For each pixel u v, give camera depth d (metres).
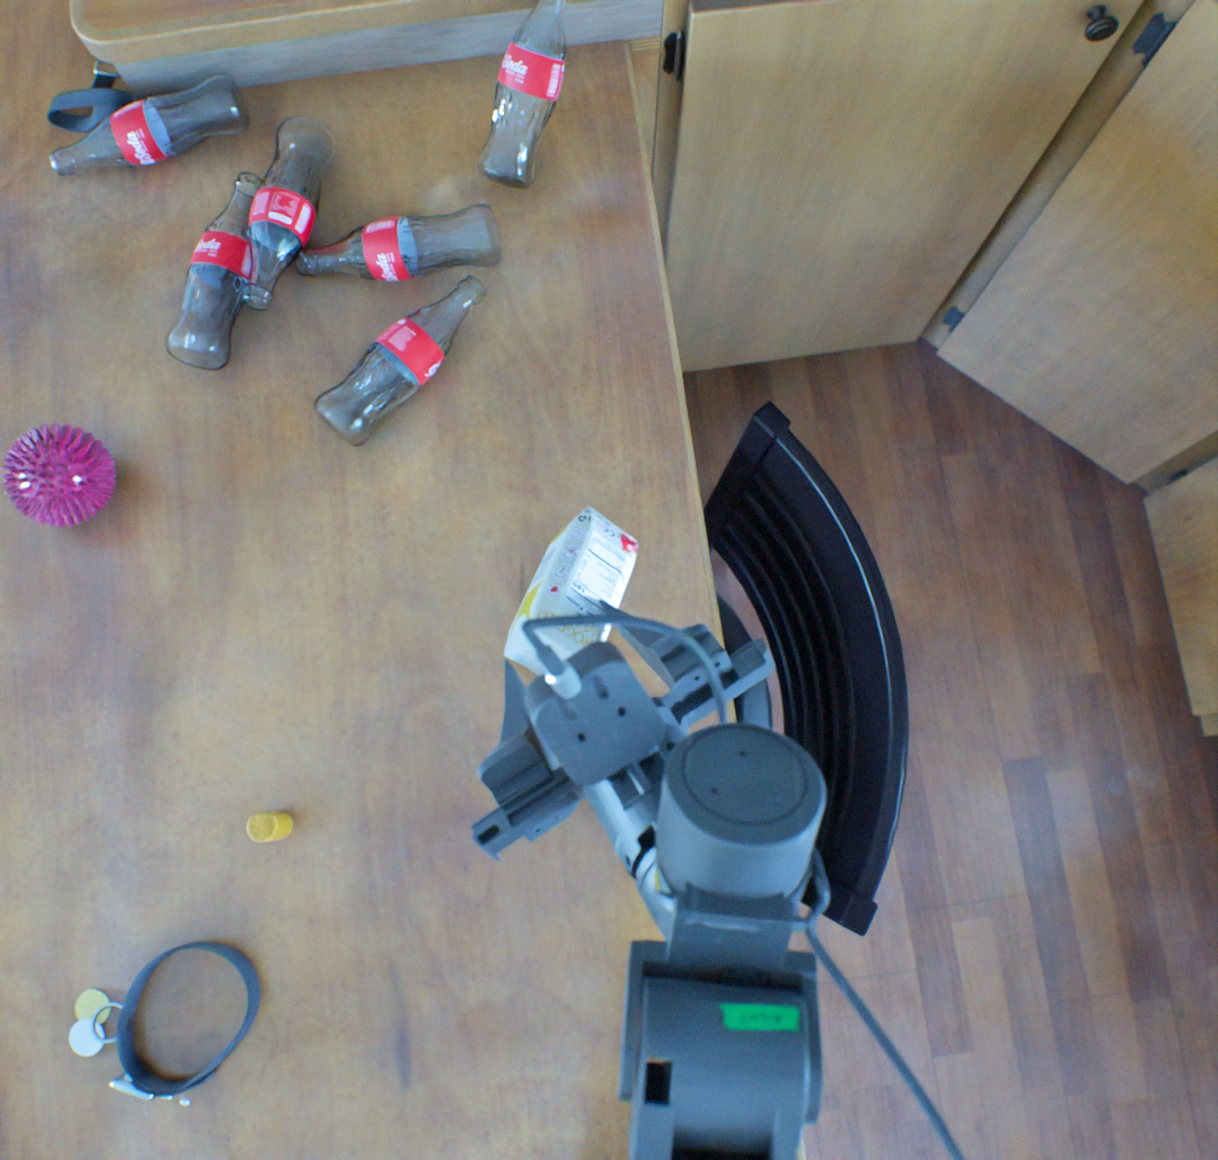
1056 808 1.770
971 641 1.822
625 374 0.950
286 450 0.936
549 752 0.578
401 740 0.889
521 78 0.901
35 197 0.981
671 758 0.431
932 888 1.747
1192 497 1.614
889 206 1.350
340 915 0.863
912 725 1.795
